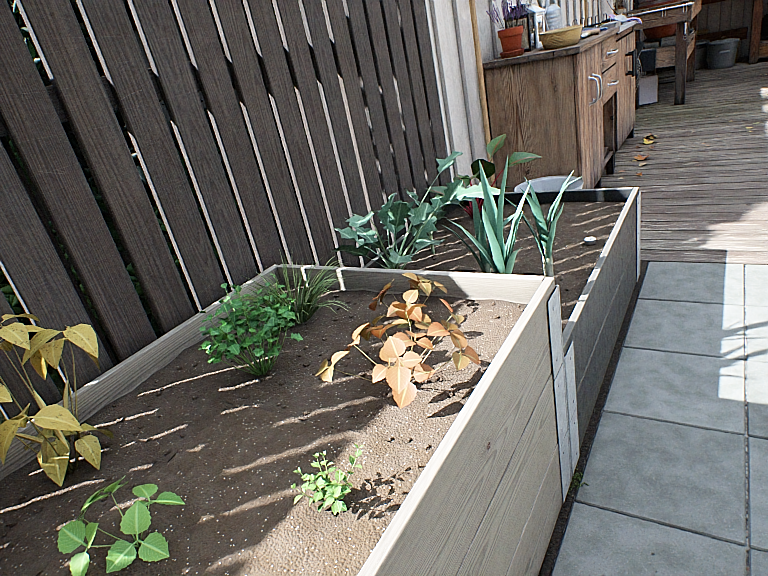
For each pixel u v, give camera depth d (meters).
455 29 2.503
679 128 4.324
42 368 0.964
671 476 1.304
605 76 3.051
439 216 1.831
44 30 0.999
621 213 1.870
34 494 0.889
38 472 0.945
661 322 1.904
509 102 2.725
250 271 1.477
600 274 1.521
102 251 1.119
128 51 1.140
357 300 1.323
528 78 2.626
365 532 0.681
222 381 1.098
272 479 0.802
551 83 2.583
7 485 0.932
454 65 2.519
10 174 0.967
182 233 1.283
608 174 3.595
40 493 0.887
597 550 1.167
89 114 1.079
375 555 0.585
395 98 2.055
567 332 1.261
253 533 0.714
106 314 1.136
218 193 1.366
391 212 1.536
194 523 0.750
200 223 1.325
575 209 2.134
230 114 1.383
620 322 1.904
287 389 1.022
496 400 0.849
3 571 0.749
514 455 0.945
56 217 1.038
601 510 1.256
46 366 0.973
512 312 1.110
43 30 0.997
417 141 2.222
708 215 2.658
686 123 4.423
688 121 4.471
